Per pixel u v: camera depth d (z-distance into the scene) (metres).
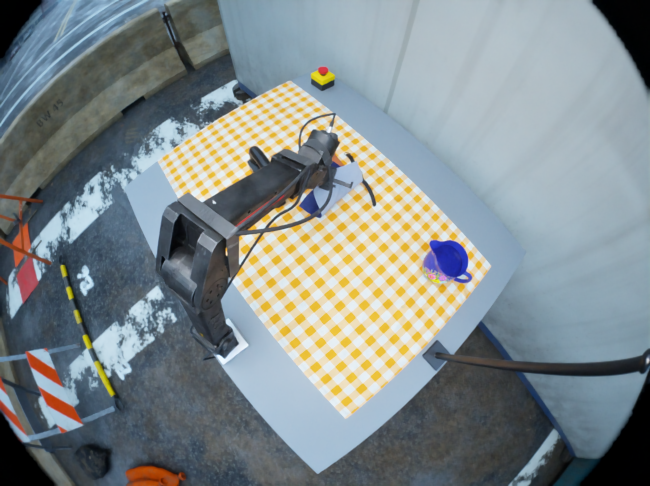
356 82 0.987
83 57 1.447
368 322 0.645
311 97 0.921
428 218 0.750
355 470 1.175
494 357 1.409
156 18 1.705
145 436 1.183
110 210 1.751
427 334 0.632
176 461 1.140
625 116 0.249
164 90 2.254
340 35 0.848
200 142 0.842
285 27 1.042
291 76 1.328
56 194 1.817
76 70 1.479
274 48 1.244
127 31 1.599
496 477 1.063
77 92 1.647
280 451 1.220
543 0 0.255
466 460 1.155
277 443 1.239
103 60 1.638
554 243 0.650
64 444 0.997
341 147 0.834
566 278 0.663
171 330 1.459
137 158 1.930
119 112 2.075
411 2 0.539
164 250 0.282
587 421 0.708
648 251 0.305
